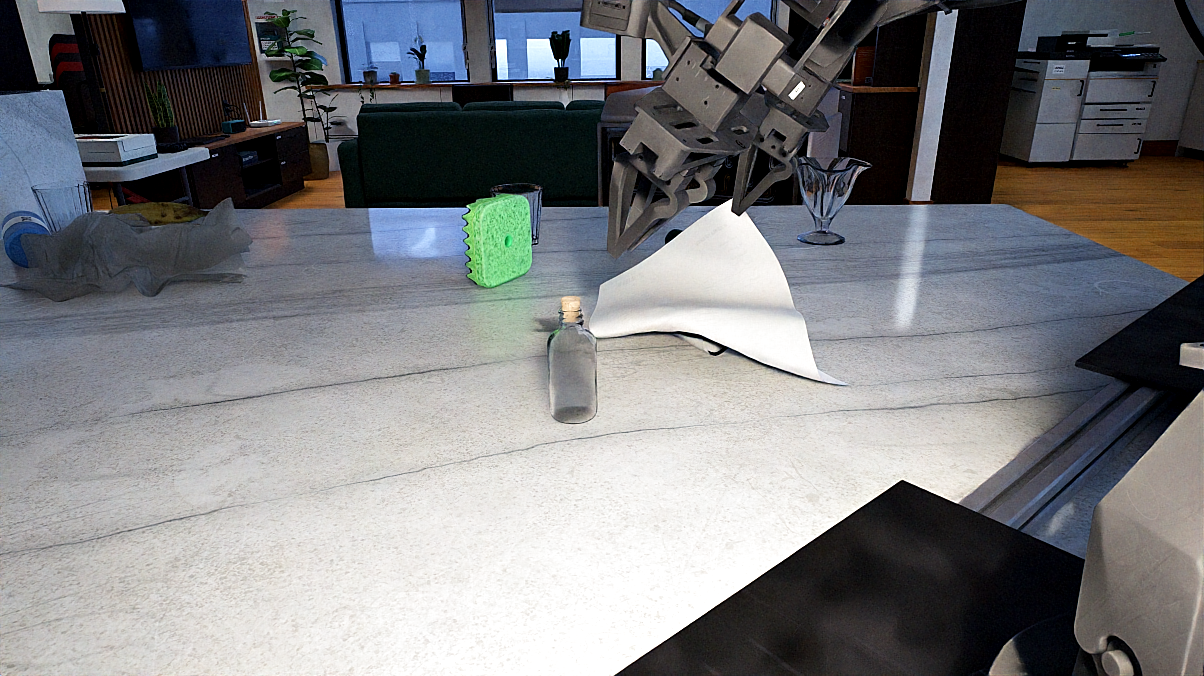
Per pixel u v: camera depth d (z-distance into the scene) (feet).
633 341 2.520
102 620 1.326
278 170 19.210
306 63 21.335
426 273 3.302
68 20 21.590
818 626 1.123
